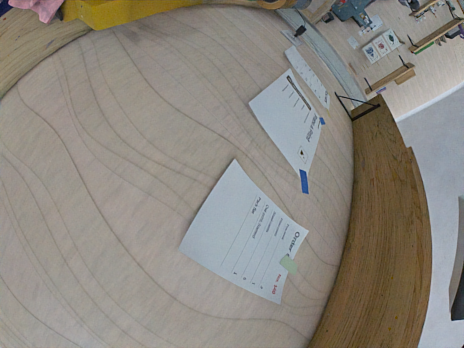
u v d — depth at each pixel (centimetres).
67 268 7.8
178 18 22.0
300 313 17.3
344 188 31.9
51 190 8.7
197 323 11.7
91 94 12.5
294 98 29.8
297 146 25.6
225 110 20.2
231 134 19.6
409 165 20.8
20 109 7.0
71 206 9.6
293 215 21.1
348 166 36.6
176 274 12.5
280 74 31.0
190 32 22.0
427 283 12.7
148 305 10.4
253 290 15.2
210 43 23.3
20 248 5.2
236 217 16.6
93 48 13.2
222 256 14.7
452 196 36.9
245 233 16.6
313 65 48.5
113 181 12.2
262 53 30.6
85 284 8.3
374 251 19.5
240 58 25.7
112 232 11.0
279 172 21.8
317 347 14.4
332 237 24.9
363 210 27.6
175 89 17.6
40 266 6.1
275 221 19.1
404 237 15.1
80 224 9.7
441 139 60.9
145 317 9.8
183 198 14.9
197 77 19.7
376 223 22.7
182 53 19.7
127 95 14.6
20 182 6.7
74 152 10.7
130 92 14.8
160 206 13.7
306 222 22.1
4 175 5.3
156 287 11.3
